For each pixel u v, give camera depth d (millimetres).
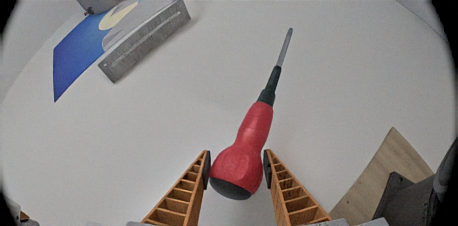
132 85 299
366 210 151
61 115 315
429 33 234
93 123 284
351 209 156
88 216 213
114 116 279
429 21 235
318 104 225
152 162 234
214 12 343
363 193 160
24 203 242
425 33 236
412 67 215
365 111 207
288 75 251
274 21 303
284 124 223
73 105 317
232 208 193
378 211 142
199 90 267
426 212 71
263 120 165
